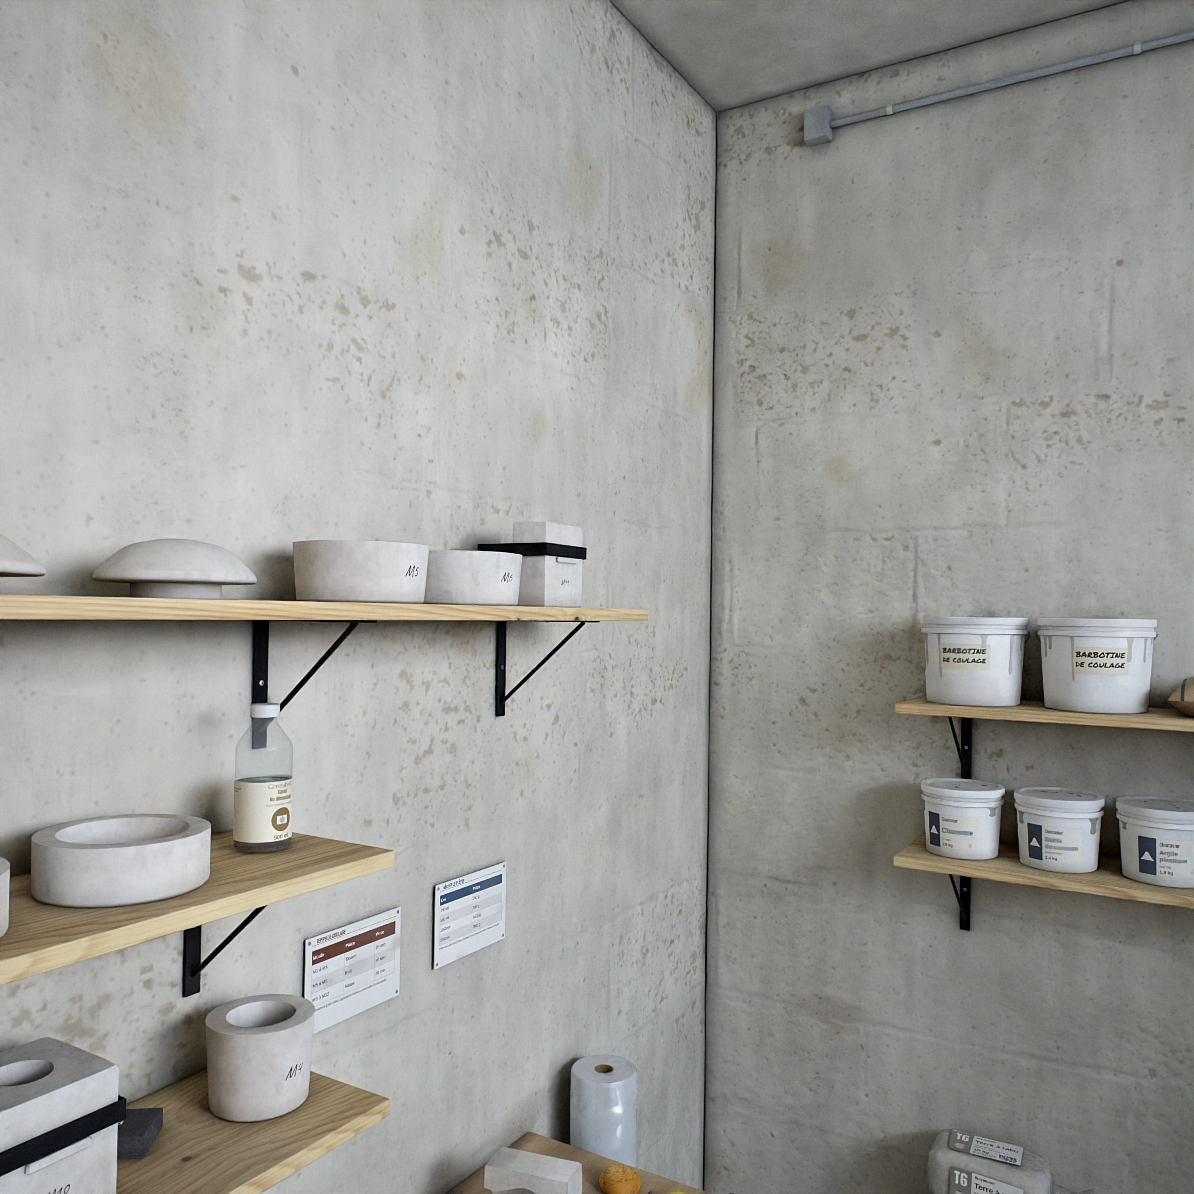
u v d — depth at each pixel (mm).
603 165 2274
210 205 1376
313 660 1538
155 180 1303
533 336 2038
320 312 1549
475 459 1875
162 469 1314
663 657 2534
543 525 1723
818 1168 2586
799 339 2658
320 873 1189
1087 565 2289
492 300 1921
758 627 2704
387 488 1676
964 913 2383
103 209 1243
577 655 2188
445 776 1810
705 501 2747
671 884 2581
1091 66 2305
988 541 2401
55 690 1194
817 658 2614
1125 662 2039
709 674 2771
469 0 1857
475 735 1883
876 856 2525
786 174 2687
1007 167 2395
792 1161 2622
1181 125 2210
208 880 1140
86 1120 1019
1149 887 1993
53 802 1190
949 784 2293
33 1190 977
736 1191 2702
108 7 1248
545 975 2084
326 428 1560
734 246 2763
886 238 2542
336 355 1578
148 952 1299
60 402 1194
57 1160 991
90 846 1033
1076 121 2319
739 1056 2703
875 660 2536
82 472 1220
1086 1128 2265
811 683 2621
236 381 1414
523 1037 2017
